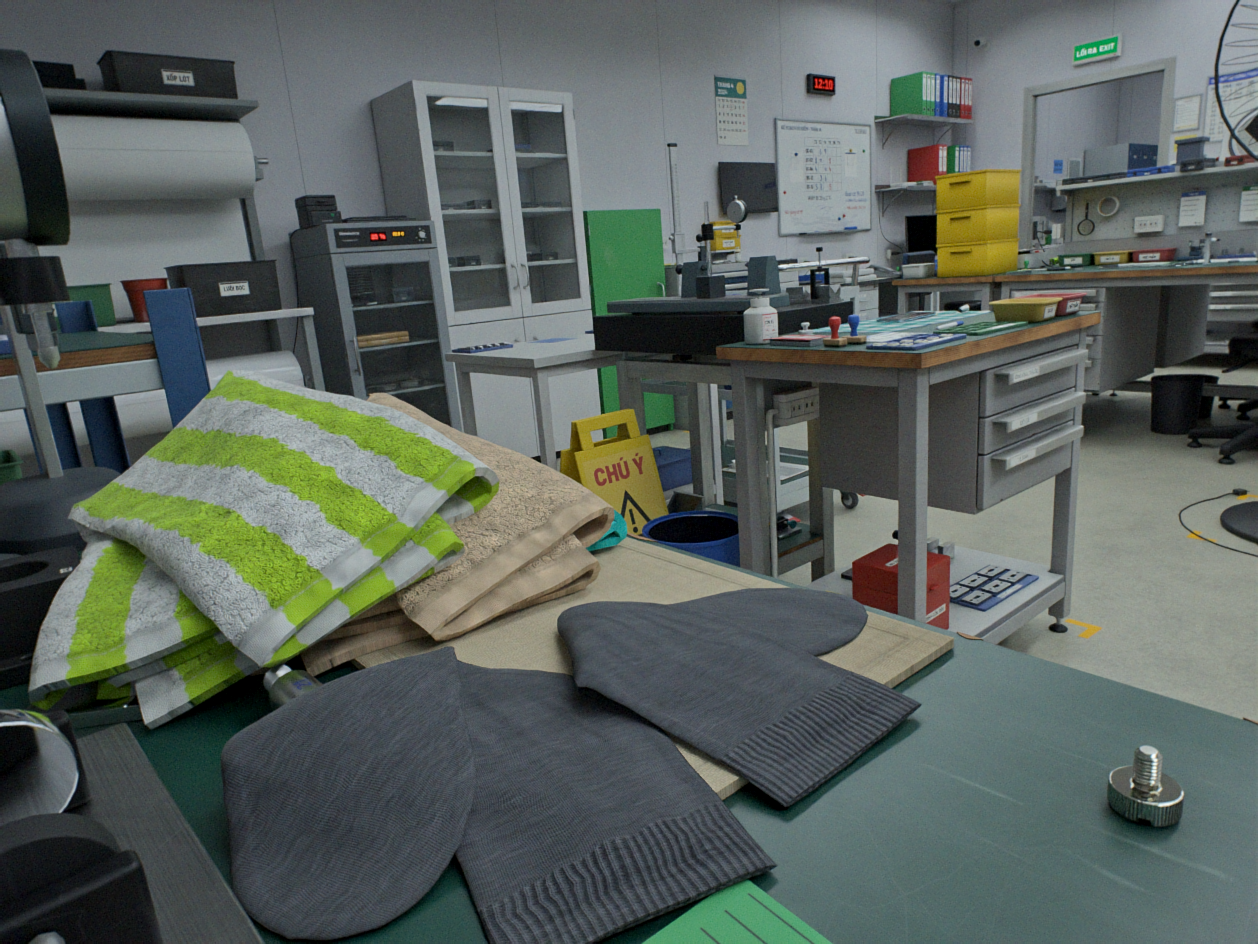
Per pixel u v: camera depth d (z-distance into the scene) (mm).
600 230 4404
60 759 205
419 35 4089
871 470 1914
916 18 6683
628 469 2315
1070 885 183
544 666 294
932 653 283
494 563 335
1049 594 2000
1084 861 189
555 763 232
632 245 4557
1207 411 4196
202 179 3268
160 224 3429
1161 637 2032
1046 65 6551
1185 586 2304
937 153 6659
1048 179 8519
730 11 5385
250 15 3598
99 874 154
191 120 3456
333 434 352
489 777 227
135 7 3329
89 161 3004
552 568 349
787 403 1844
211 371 3287
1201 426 4054
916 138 6919
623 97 4935
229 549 296
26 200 242
